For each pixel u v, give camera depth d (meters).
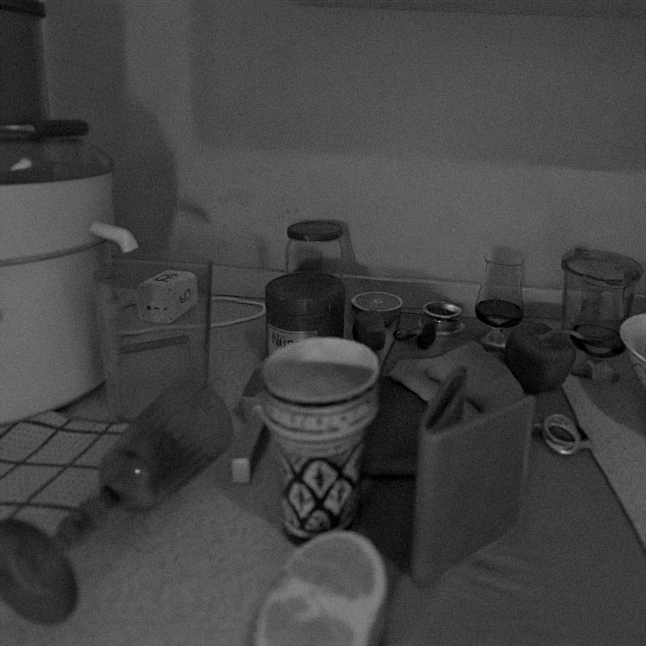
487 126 0.748
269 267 0.810
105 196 0.505
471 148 0.755
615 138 0.740
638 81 0.723
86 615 0.298
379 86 0.747
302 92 0.755
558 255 0.777
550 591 0.327
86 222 0.477
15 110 0.459
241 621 0.299
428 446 0.302
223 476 0.414
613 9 0.649
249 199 0.791
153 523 0.365
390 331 0.706
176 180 0.793
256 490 0.401
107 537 0.351
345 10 0.729
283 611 0.274
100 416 0.484
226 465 0.427
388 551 0.351
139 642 0.284
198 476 0.413
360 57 0.740
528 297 0.774
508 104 0.740
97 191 0.490
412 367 0.590
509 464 0.349
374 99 0.751
